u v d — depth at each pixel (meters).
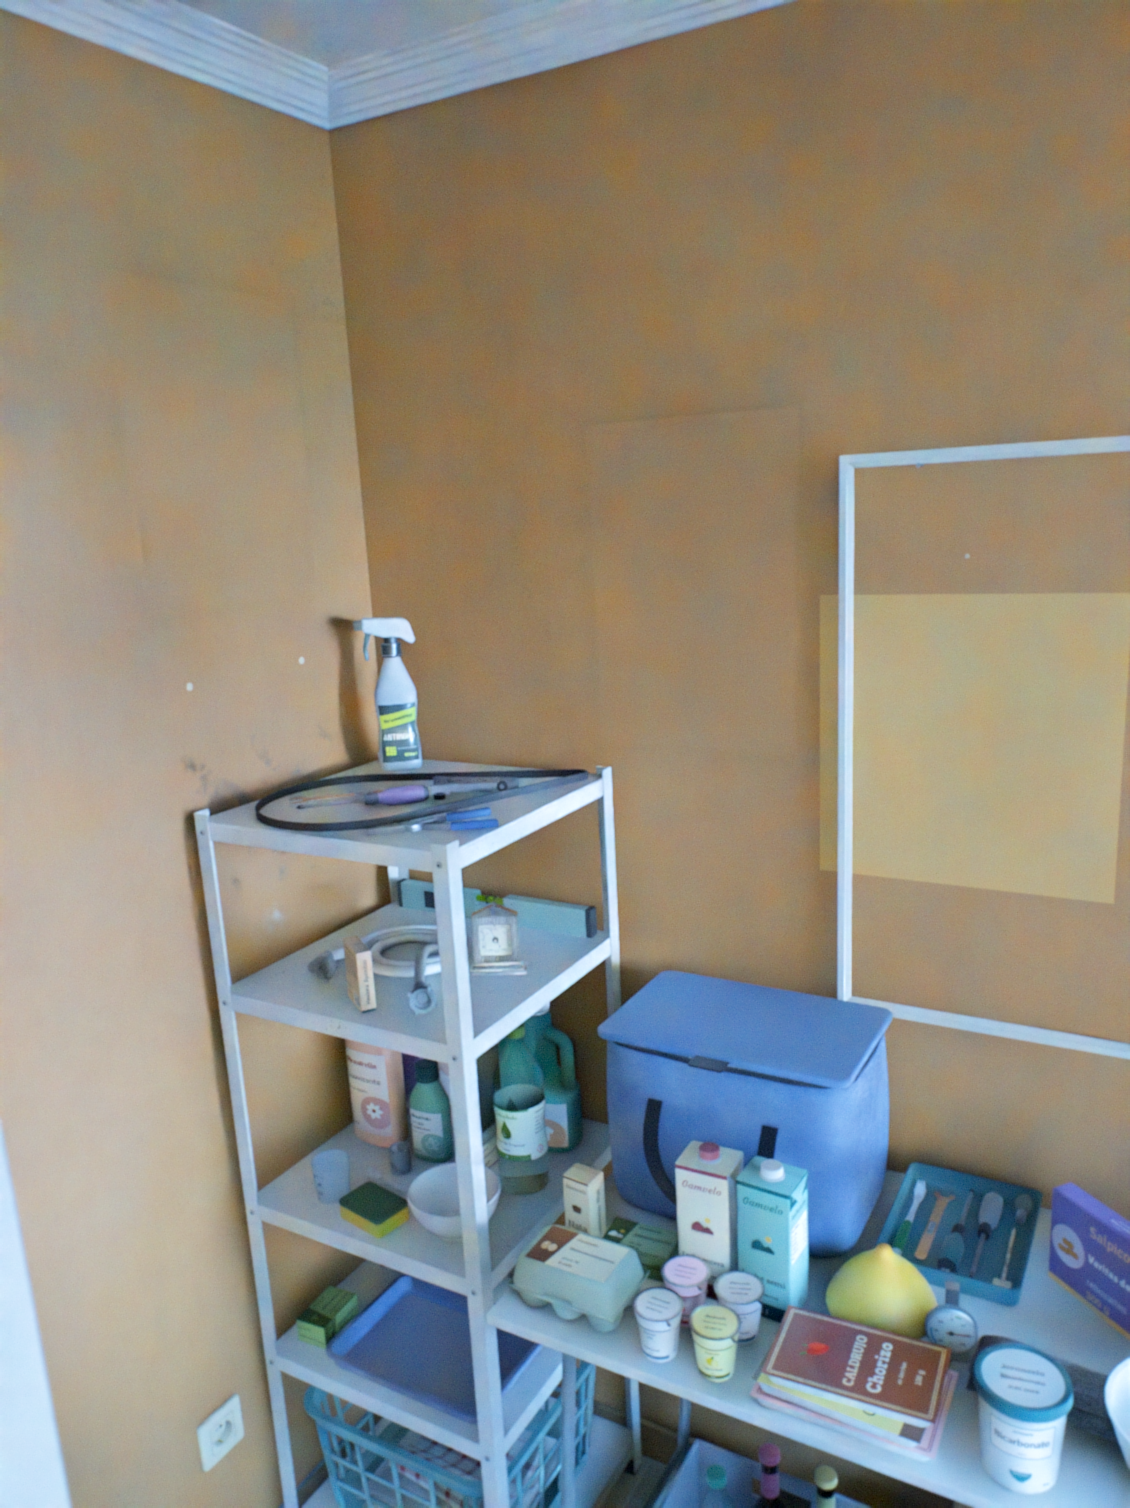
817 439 1.561
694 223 1.579
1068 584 1.444
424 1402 1.728
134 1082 1.637
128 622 1.572
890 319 1.479
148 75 1.539
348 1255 2.089
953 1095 1.675
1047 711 1.490
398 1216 1.710
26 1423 0.264
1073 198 1.348
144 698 1.605
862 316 1.496
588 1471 2.014
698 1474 1.895
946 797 1.582
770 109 1.495
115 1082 1.608
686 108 1.549
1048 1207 1.641
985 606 1.499
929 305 1.452
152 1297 1.694
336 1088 2.027
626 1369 1.363
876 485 1.535
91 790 1.540
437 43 1.656
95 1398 1.616
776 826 1.721
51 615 1.469
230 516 1.719
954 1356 1.346
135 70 1.520
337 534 1.927
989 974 1.607
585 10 1.546
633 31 1.546
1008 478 1.451
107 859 1.570
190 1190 1.744
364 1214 1.698
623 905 1.891
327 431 1.889
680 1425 1.954
